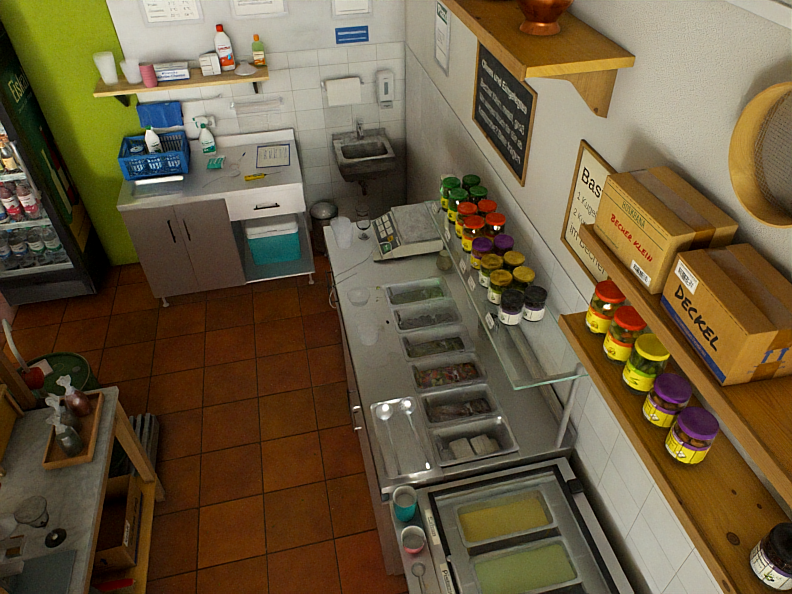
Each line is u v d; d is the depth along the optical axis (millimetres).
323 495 3076
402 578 2751
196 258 3944
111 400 2484
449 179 2610
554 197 2078
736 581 1129
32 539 2030
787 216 1083
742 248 1172
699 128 1302
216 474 3176
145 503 2837
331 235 3302
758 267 1126
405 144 4446
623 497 1925
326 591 2711
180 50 3660
